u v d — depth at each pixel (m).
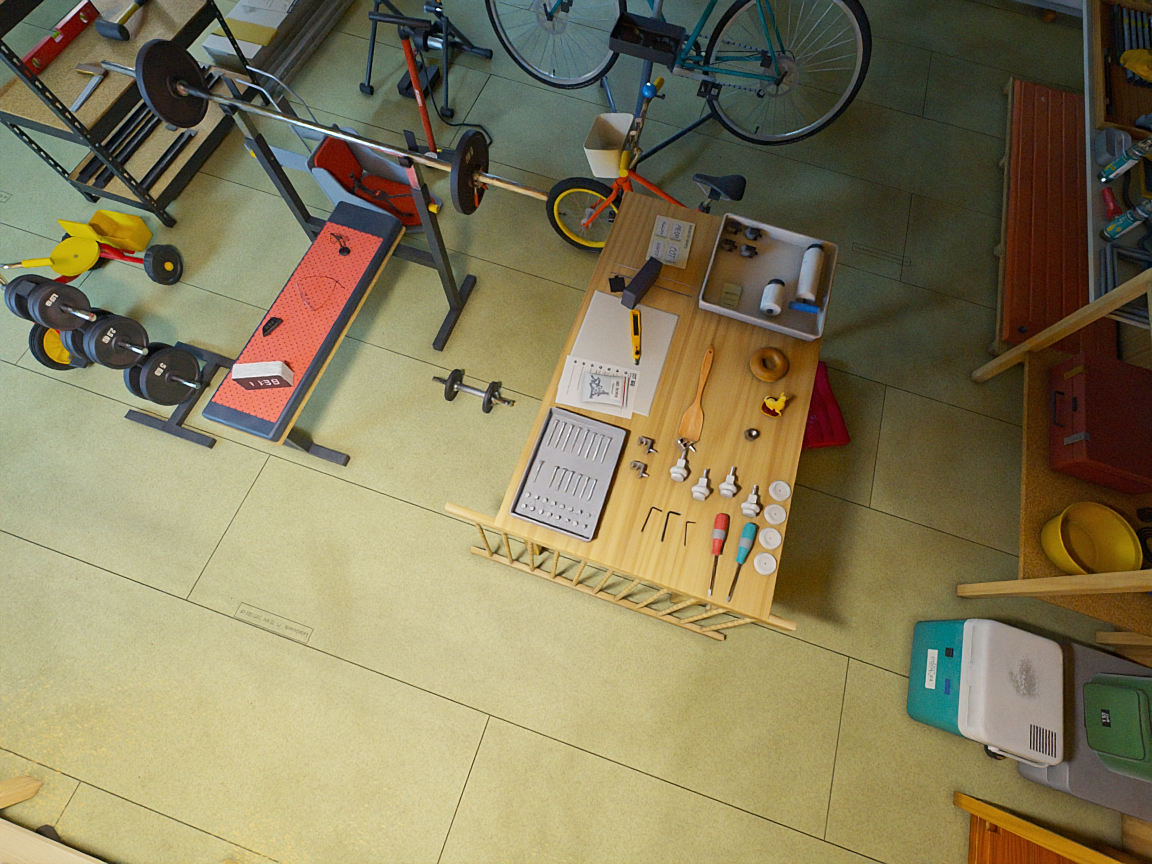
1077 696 1.672
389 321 2.242
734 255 1.520
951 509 2.060
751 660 1.834
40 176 2.427
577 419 1.307
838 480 2.081
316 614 1.823
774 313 1.430
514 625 1.840
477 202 1.555
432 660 1.789
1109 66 2.335
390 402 2.112
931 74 2.950
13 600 1.796
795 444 1.326
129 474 1.964
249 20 2.725
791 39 3.001
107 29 2.041
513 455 2.057
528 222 2.460
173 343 2.161
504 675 1.783
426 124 2.392
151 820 1.599
